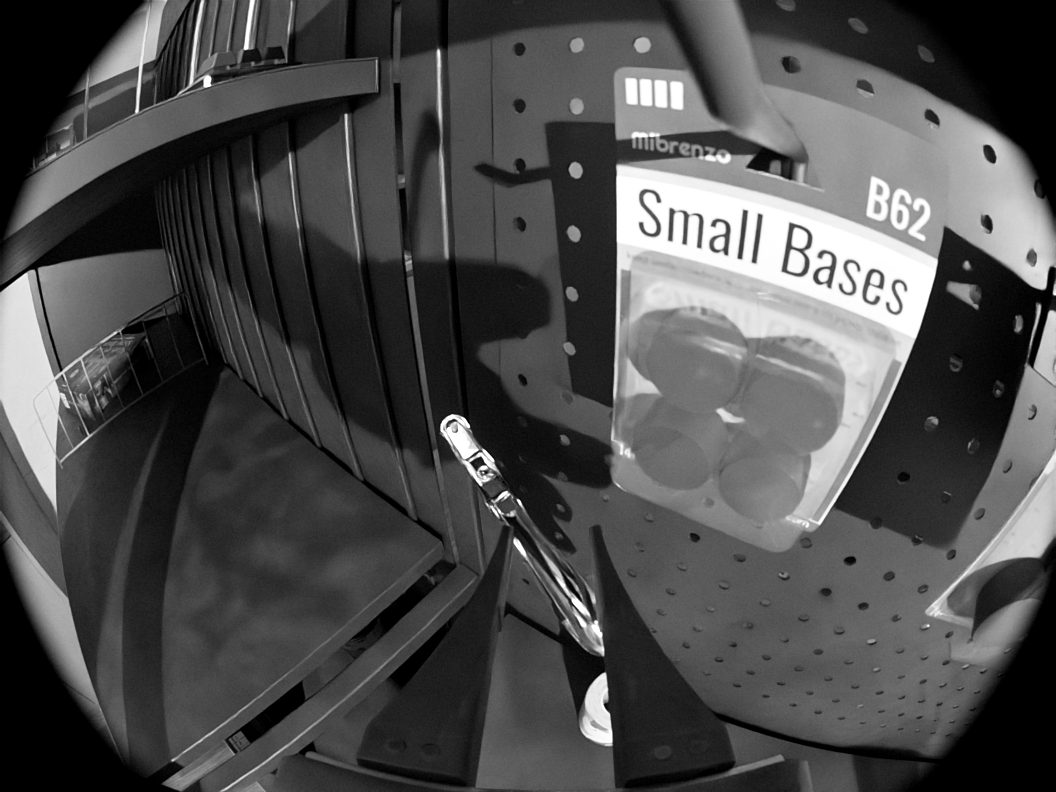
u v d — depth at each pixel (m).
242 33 0.225
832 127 0.058
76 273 0.521
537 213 0.171
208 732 0.175
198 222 0.455
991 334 0.079
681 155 0.082
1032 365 0.065
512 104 0.151
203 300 0.575
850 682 0.174
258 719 0.374
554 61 0.132
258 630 0.267
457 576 0.371
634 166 0.090
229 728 0.194
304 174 0.253
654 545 0.220
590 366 0.192
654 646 0.110
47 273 0.431
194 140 0.142
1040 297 0.056
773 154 0.106
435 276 0.229
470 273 0.214
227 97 0.115
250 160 0.282
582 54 0.125
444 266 0.222
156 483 0.380
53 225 0.113
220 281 0.469
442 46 0.158
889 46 0.059
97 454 0.403
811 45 0.079
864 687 0.167
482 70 0.153
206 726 0.179
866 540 0.143
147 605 0.252
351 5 0.157
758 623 0.200
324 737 0.438
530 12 0.124
